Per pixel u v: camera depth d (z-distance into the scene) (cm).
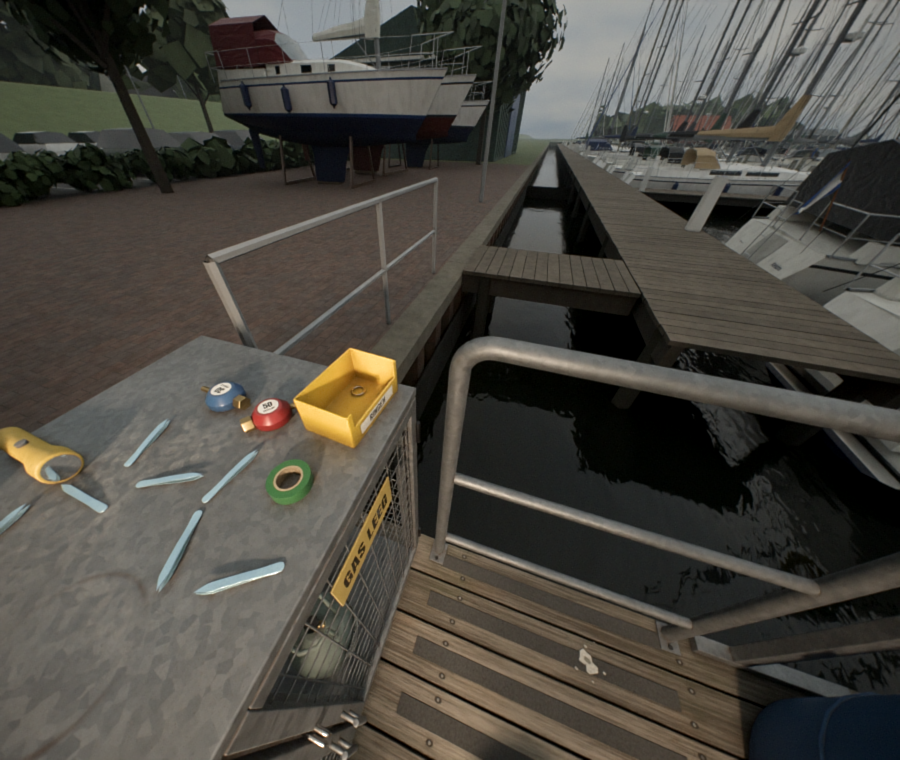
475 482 75.5
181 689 26.0
